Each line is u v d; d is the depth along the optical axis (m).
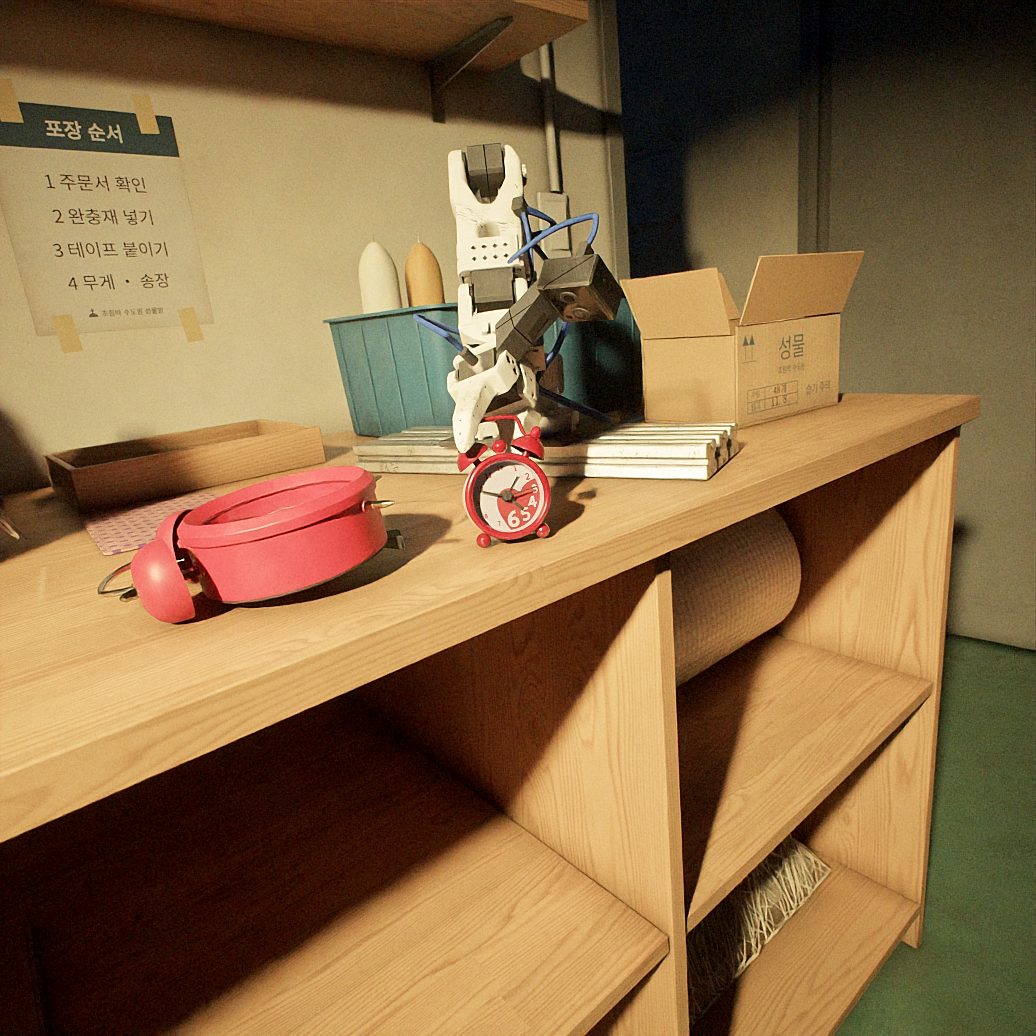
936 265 1.830
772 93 2.227
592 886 0.679
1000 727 1.614
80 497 0.687
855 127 1.873
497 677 0.733
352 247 1.097
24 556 0.557
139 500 0.721
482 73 1.201
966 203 1.751
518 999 0.574
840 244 1.974
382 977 0.605
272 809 0.838
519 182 0.567
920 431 0.763
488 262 0.536
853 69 1.841
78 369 0.888
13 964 0.626
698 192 2.509
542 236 0.518
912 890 1.076
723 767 0.834
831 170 1.940
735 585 0.946
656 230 2.683
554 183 1.313
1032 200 1.663
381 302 0.956
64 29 0.828
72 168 0.852
